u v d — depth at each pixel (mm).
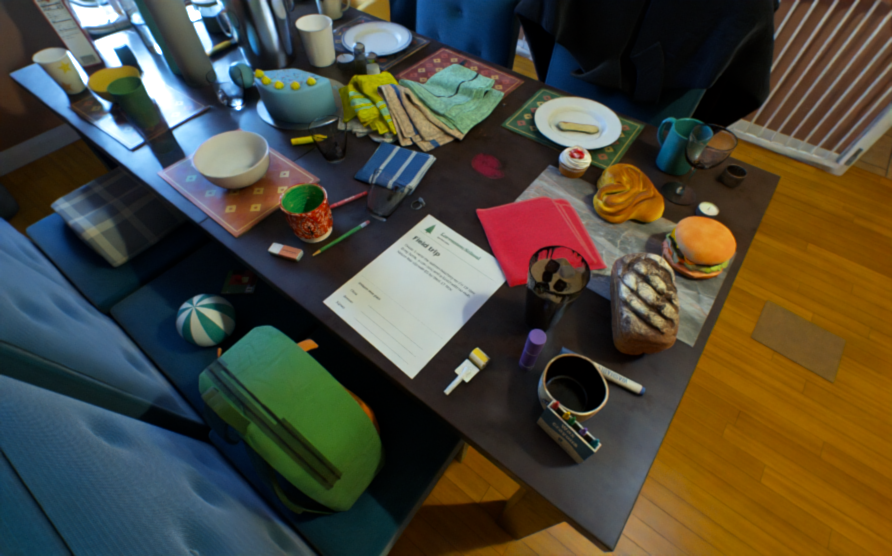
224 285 1066
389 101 973
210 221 841
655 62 1079
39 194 1928
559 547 1157
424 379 654
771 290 1670
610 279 769
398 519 790
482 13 1431
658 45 1059
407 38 1250
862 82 1819
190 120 1035
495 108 1083
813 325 1574
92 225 1050
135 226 1095
